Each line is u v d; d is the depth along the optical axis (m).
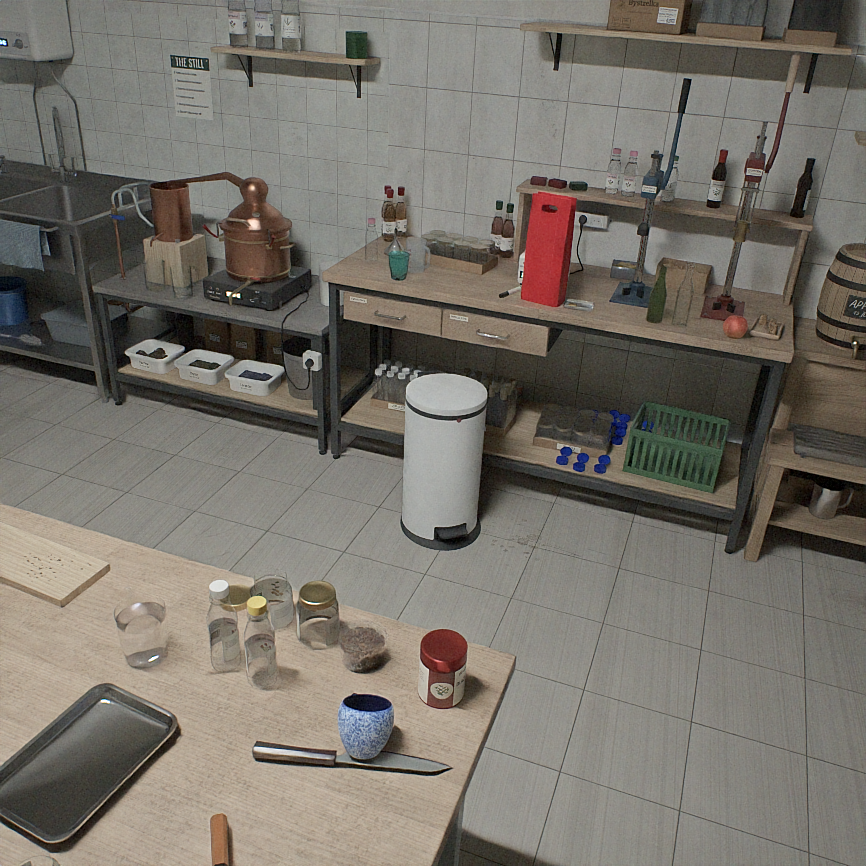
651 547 3.304
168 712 1.360
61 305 4.357
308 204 3.961
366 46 3.429
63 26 3.913
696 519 3.491
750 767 2.398
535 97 3.389
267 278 3.657
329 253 4.039
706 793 2.315
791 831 2.221
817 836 2.212
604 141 3.372
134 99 4.034
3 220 3.732
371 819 1.236
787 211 3.251
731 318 2.893
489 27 3.330
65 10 3.903
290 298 3.748
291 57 3.505
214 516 3.351
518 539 3.310
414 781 1.297
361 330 4.172
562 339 3.821
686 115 3.224
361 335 4.185
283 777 1.292
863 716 2.585
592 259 3.565
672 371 3.709
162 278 3.855
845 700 2.640
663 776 2.357
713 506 3.248
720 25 2.871
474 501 3.250
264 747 1.312
